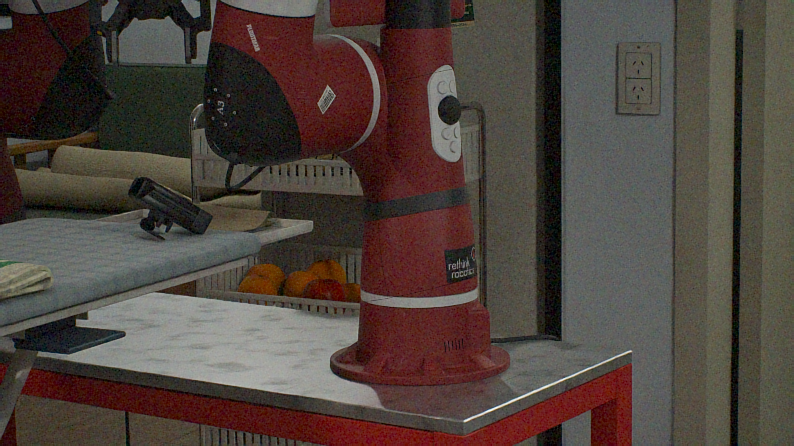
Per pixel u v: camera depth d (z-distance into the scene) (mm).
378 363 2084
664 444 3112
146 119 5766
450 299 2088
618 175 3083
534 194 3229
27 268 1715
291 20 1937
